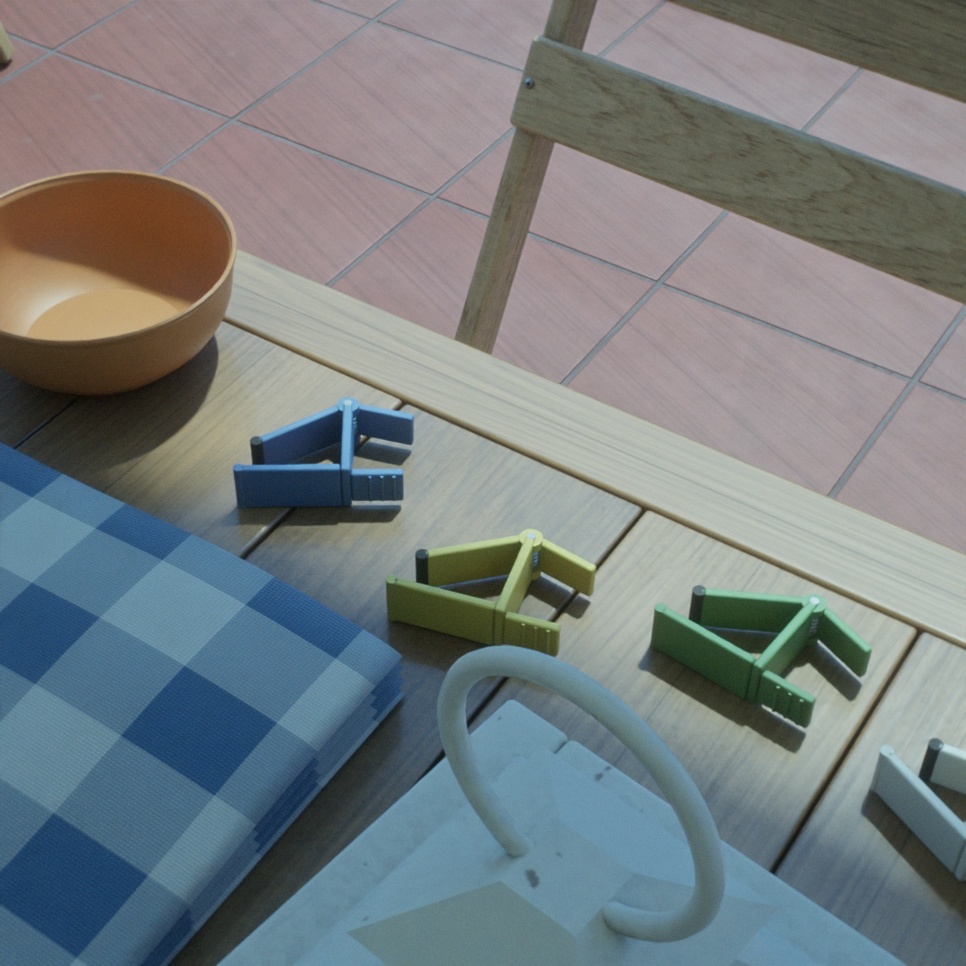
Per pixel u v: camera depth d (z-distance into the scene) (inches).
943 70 38.10
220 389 30.40
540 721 16.32
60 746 23.29
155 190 31.64
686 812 10.33
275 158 88.74
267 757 23.24
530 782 13.00
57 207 31.75
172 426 29.67
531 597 26.89
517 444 29.45
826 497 28.59
